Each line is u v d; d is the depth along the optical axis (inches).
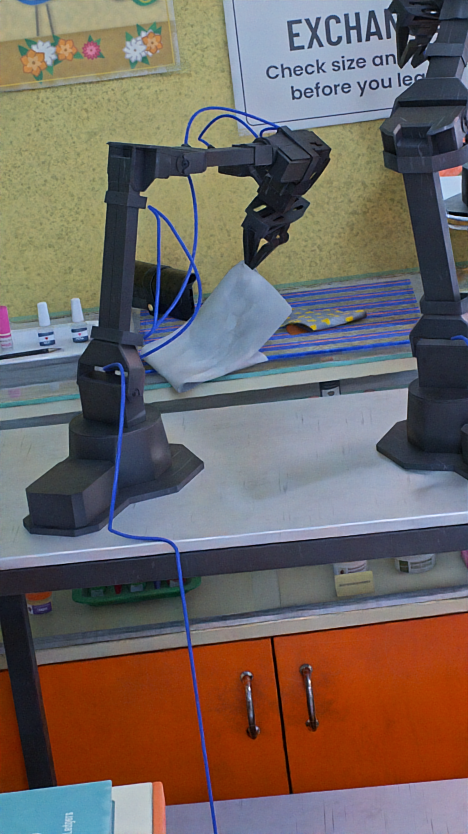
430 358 100.44
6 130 126.03
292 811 114.70
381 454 101.82
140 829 72.57
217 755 122.09
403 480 98.09
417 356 100.72
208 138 126.76
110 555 94.52
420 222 96.32
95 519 97.05
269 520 95.25
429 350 100.30
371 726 121.85
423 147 93.82
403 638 119.88
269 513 96.08
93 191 127.63
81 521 96.32
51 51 124.21
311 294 126.43
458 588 119.60
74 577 95.04
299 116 126.29
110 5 123.39
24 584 95.22
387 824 112.17
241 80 125.34
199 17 124.11
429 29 104.16
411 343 100.53
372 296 124.40
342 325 119.34
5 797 74.05
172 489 99.99
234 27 124.19
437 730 122.14
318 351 115.07
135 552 94.44
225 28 124.41
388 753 122.55
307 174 107.95
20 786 122.25
